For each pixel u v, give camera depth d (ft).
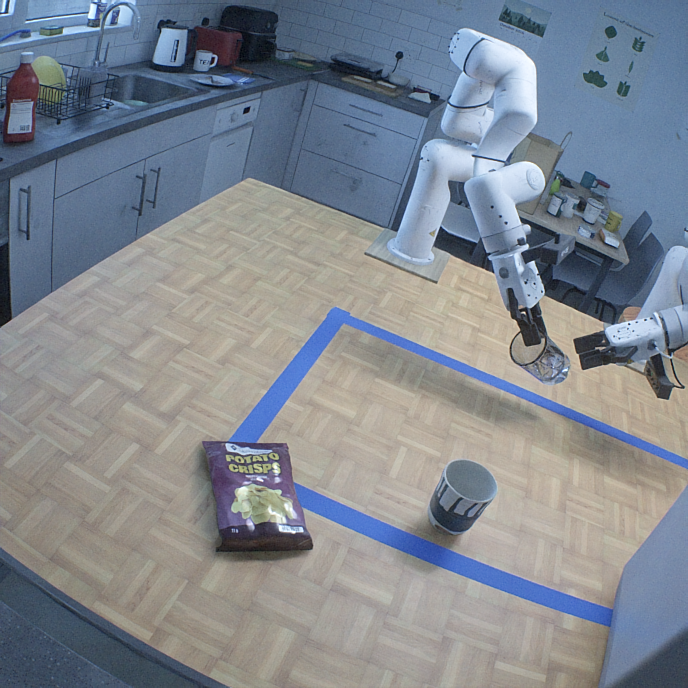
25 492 2.213
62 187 5.363
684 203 11.246
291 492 2.535
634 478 3.407
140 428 2.723
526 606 2.444
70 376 2.850
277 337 3.619
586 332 4.870
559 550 2.777
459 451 3.215
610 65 10.410
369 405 3.334
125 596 2.001
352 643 2.114
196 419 2.881
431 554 2.583
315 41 12.050
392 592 2.363
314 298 4.100
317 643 2.077
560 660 2.217
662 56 9.899
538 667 2.172
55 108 5.825
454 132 4.304
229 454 2.631
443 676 2.067
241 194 5.219
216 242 4.379
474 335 4.285
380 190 11.351
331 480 2.804
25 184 4.782
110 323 3.283
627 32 9.918
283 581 2.276
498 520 2.858
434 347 4.006
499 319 4.597
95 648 3.563
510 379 3.941
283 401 3.167
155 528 2.303
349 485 2.808
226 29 9.125
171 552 2.233
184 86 7.577
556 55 10.703
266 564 2.321
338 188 11.590
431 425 3.334
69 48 6.715
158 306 3.543
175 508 2.417
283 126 10.556
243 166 9.690
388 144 10.852
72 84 6.606
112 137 5.701
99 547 2.138
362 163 11.190
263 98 9.134
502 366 4.047
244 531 2.291
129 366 3.045
